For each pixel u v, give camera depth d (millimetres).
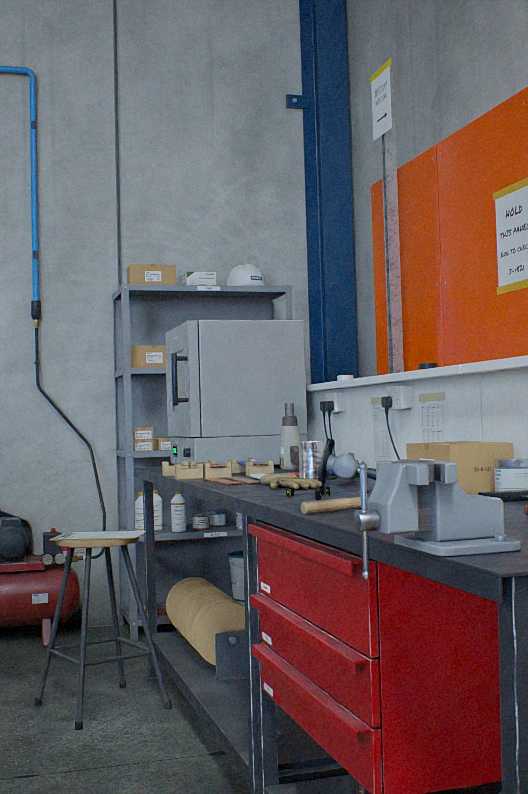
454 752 1618
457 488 1300
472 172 3028
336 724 1673
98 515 5025
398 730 1590
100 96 5099
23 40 4992
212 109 5275
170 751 3062
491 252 2925
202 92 5262
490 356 2946
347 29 5277
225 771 2872
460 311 3129
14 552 4543
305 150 5406
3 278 4925
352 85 5226
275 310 5341
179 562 5134
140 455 4698
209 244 5245
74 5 5075
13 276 4940
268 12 5388
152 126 5175
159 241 5166
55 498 4964
